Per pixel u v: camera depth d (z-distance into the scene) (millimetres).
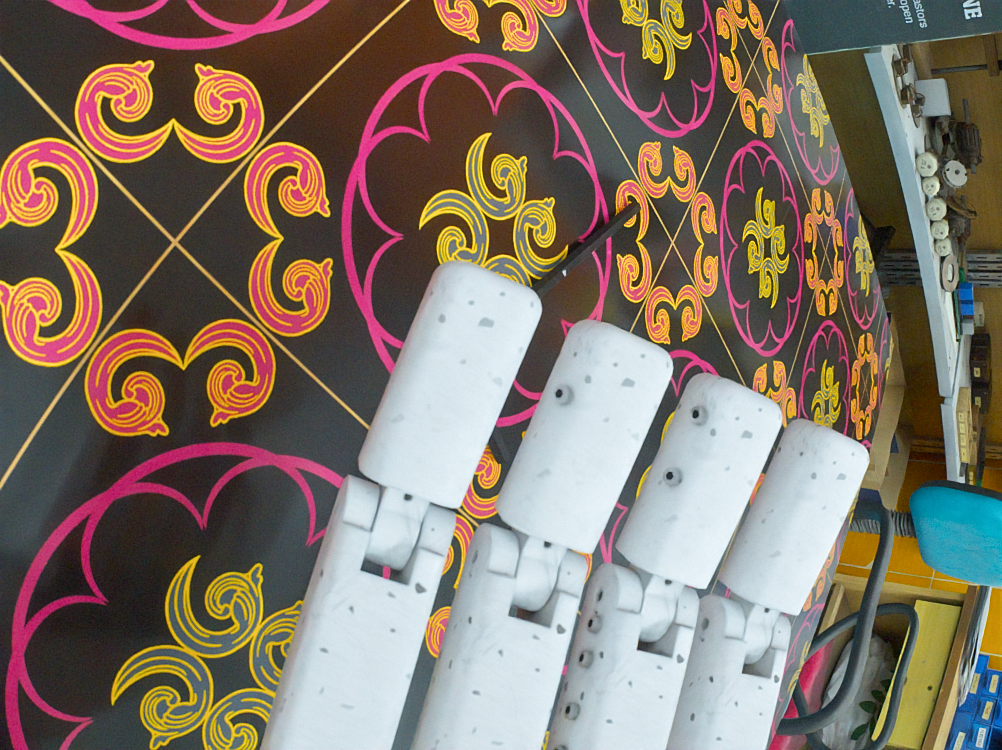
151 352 127
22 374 108
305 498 154
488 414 89
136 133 120
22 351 108
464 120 180
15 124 102
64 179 111
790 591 103
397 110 165
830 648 1510
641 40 239
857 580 1483
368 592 85
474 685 86
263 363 145
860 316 444
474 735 84
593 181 221
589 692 93
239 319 140
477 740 84
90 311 117
